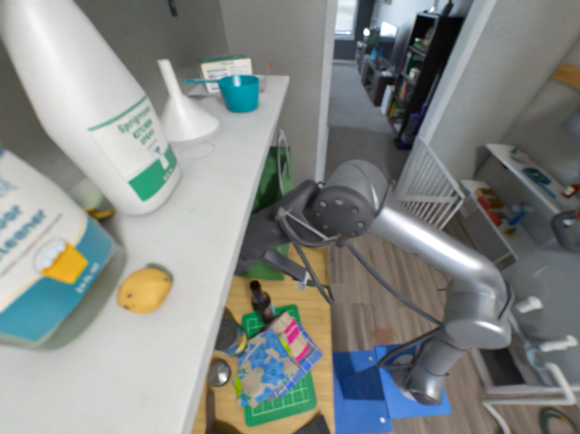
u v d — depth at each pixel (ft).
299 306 2.194
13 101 0.684
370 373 2.465
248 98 1.377
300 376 1.726
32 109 0.736
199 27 1.835
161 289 0.532
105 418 0.410
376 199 0.693
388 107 12.606
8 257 0.354
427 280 5.627
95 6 0.933
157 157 0.757
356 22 20.101
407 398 1.756
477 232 6.444
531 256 3.296
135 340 0.508
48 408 0.415
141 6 1.192
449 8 7.446
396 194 7.633
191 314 0.555
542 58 4.392
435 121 5.505
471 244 6.464
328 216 0.729
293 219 0.877
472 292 0.831
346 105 14.001
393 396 1.766
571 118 3.958
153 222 0.768
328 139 10.718
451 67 4.734
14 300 0.368
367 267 0.843
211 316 0.554
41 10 0.423
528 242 4.841
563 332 2.803
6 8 0.400
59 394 0.431
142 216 0.787
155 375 0.462
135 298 0.493
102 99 0.544
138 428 0.402
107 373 0.460
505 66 4.545
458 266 0.691
